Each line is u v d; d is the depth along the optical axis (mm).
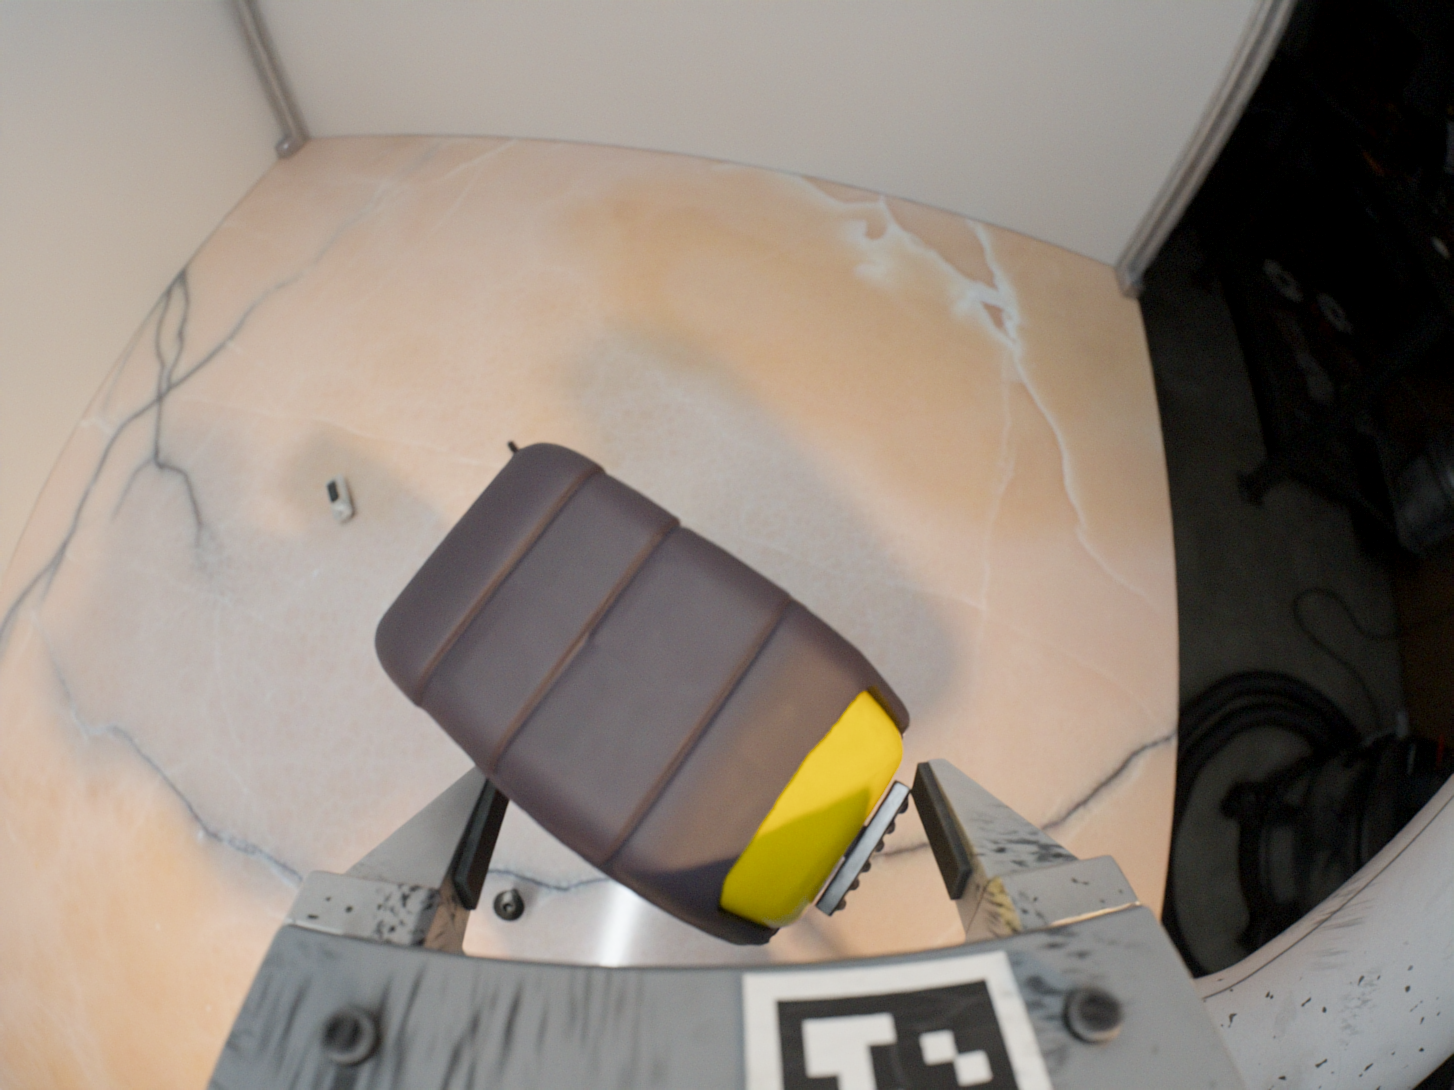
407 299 433
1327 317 1426
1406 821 598
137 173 365
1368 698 1170
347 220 478
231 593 334
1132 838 288
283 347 415
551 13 404
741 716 75
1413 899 57
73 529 347
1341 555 1353
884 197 494
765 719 75
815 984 52
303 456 375
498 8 403
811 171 495
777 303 434
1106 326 444
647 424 388
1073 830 292
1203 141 328
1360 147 914
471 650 77
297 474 369
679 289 437
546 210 475
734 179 496
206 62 380
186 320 433
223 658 317
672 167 502
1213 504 1402
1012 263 467
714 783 73
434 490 366
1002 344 427
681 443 383
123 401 397
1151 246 427
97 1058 190
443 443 380
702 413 392
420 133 532
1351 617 1267
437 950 55
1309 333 1455
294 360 409
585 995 51
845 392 402
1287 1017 67
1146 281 1754
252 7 383
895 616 341
